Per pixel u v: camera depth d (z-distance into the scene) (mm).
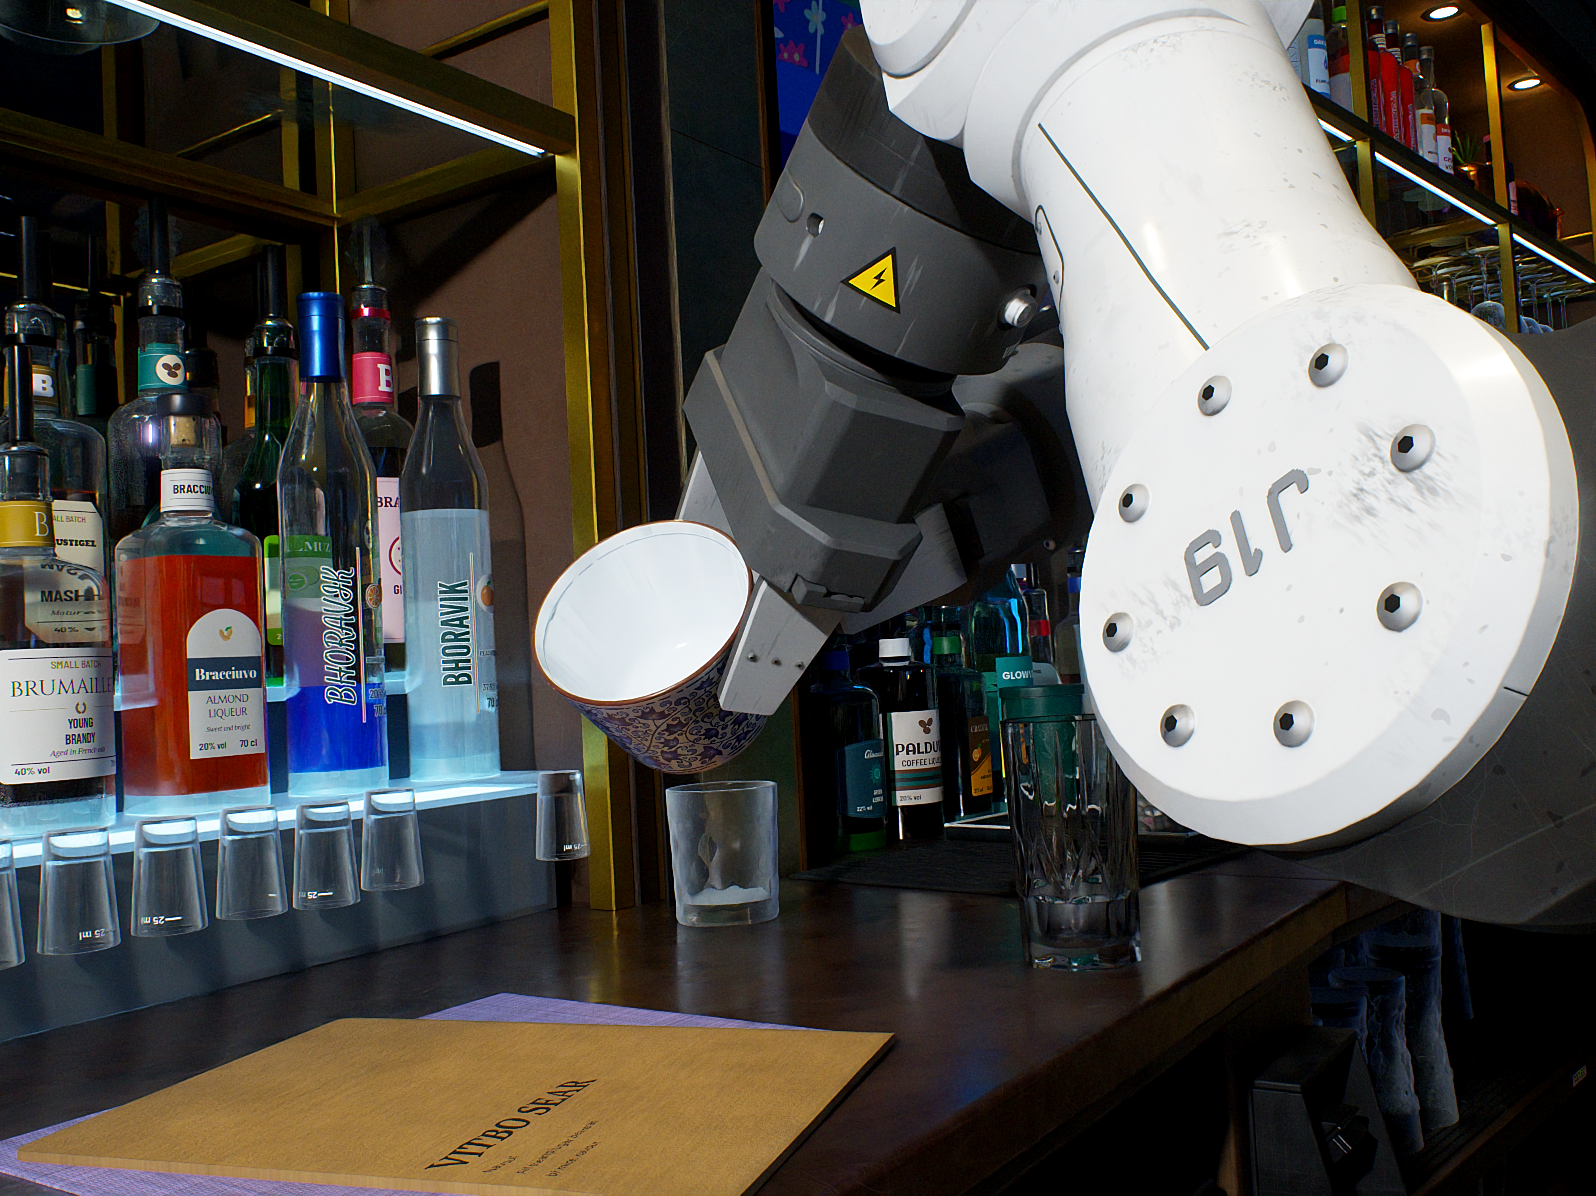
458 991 830
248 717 912
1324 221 270
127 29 896
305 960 922
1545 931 166
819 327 441
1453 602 167
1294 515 190
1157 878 1088
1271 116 293
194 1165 530
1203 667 198
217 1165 527
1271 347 201
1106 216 293
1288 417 195
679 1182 487
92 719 823
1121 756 210
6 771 791
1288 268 261
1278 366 199
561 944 959
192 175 1151
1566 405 172
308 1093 615
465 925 1034
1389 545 176
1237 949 838
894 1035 663
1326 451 188
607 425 1118
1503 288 3043
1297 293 257
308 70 953
